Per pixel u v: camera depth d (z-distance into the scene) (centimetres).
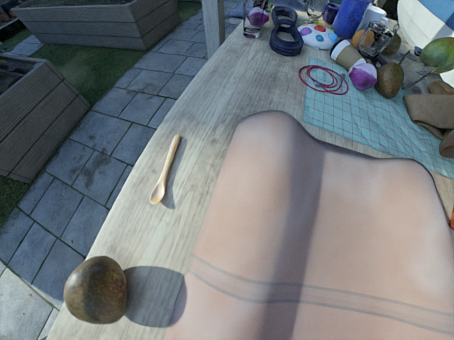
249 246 18.5
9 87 79.8
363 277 20.1
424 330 14.6
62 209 96.7
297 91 37.5
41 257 82.6
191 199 26.6
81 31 171.1
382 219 23.0
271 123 26.5
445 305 14.9
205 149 30.4
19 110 85.8
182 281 21.4
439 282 16.1
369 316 17.8
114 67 165.1
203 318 16.4
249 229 19.4
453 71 71.9
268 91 37.1
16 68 94.3
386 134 32.9
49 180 105.6
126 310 19.2
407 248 19.6
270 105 35.2
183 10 235.8
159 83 149.1
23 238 86.6
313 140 29.6
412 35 104.0
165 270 21.9
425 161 30.0
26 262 80.6
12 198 98.3
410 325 15.6
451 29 70.7
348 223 23.4
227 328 15.1
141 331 18.2
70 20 159.3
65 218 94.2
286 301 18.1
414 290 17.0
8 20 217.1
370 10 46.3
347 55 39.1
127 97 141.9
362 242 22.2
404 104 37.8
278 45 42.6
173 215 25.4
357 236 22.6
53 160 113.2
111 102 139.8
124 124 127.9
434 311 15.0
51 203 98.1
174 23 200.5
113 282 16.6
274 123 26.3
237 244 19.0
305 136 28.3
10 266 78.7
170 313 19.4
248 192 21.7
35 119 96.5
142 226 24.5
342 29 50.0
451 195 26.6
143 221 24.8
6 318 66.7
